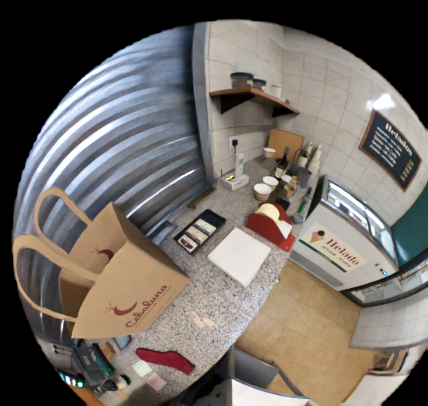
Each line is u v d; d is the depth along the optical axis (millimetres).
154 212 392
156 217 414
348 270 752
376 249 445
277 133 676
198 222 467
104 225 174
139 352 200
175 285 289
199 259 398
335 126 444
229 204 544
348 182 718
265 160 864
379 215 591
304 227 832
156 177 325
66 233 110
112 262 104
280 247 422
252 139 697
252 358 654
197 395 362
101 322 95
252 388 261
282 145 740
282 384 568
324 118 452
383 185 429
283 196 445
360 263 614
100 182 173
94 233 154
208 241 437
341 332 806
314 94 311
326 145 635
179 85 135
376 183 485
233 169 744
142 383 122
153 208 377
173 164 350
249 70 189
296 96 418
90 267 161
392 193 376
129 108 100
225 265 356
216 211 519
